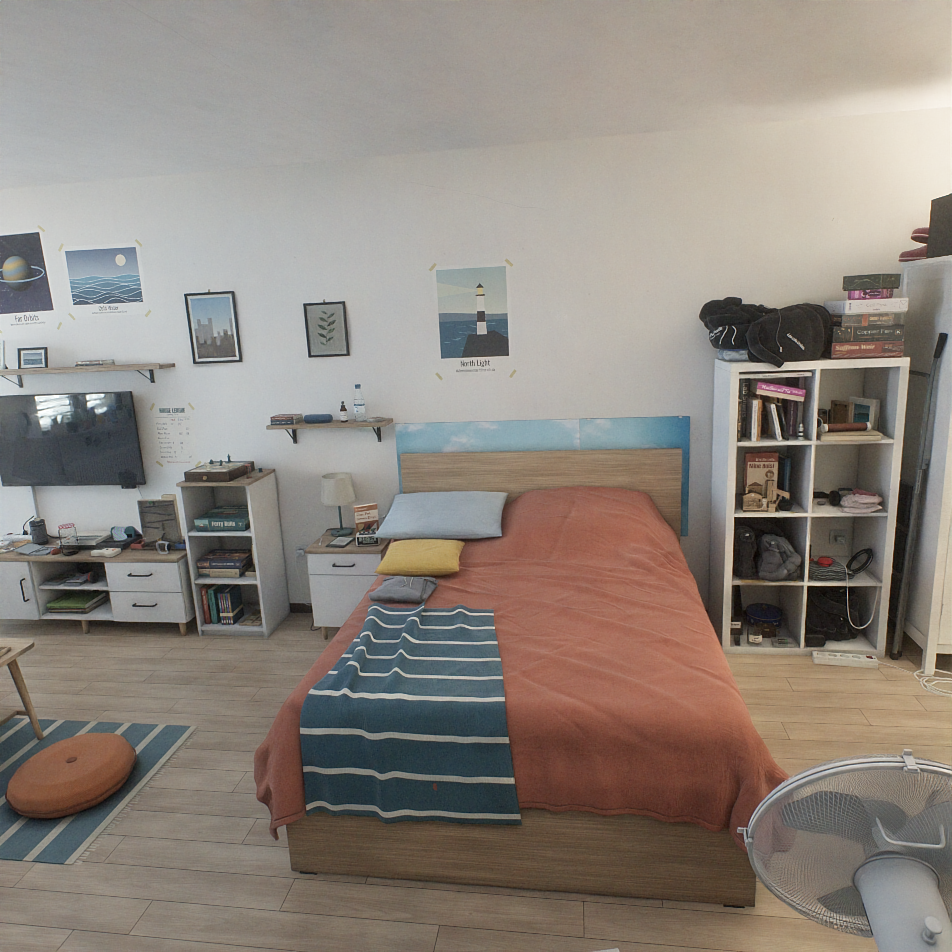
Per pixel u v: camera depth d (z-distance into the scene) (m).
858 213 3.346
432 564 3.012
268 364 3.951
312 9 1.887
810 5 2.019
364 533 3.729
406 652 2.349
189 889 2.195
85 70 2.243
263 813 2.521
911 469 3.332
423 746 2.050
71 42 2.023
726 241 3.459
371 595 2.809
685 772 1.944
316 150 3.427
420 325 3.775
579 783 1.990
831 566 3.404
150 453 4.184
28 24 1.893
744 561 3.426
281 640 3.898
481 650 2.361
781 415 3.242
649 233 3.503
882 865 1.110
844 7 2.045
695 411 3.661
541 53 2.290
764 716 2.960
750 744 1.912
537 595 2.832
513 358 3.740
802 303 3.303
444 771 2.043
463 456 3.846
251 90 2.510
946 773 1.062
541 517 3.427
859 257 3.387
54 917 2.115
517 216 3.578
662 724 1.958
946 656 3.375
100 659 3.777
